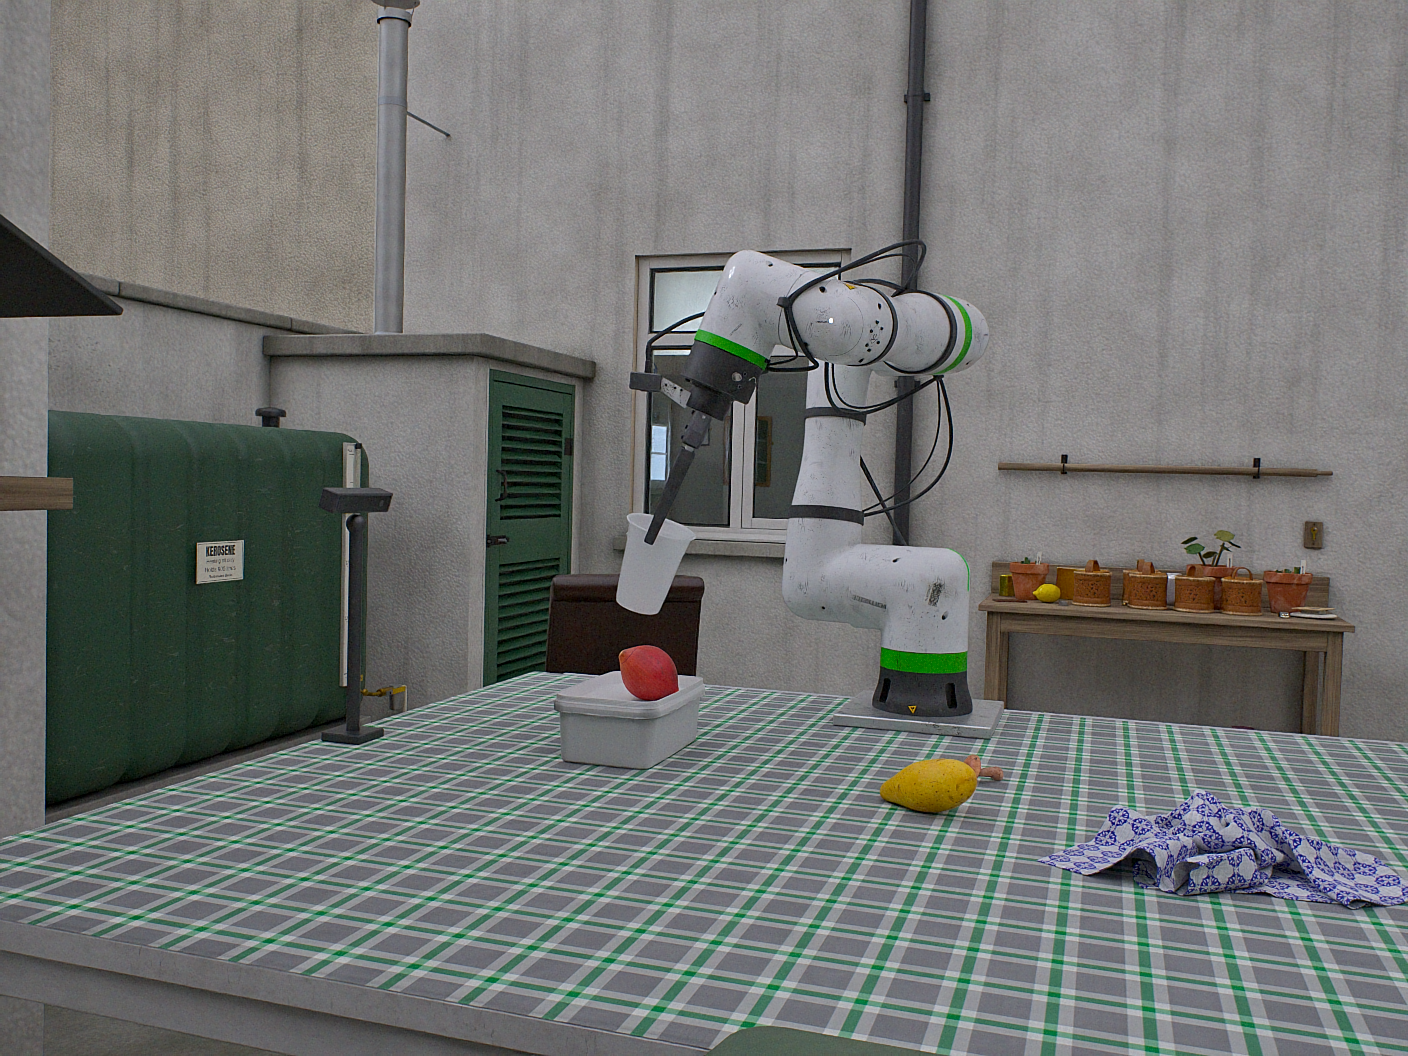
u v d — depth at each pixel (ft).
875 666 16.972
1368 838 4.247
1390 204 14.806
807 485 6.413
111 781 10.765
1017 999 2.825
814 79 17.018
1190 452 15.600
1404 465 14.835
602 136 18.053
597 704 4.962
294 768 4.821
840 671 17.132
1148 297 15.709
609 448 18.155
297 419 15.951
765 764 5.112
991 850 3.984
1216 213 15.426
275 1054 8.634
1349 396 15.004
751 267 5.136
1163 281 15.646
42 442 6.133
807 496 6.391
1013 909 3.430
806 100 17.062
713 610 17.705
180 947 2.995
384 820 4.136
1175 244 15.589
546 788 4.619
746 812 4.361
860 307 4.934
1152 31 15.606
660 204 17.793
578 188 18.198
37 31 6.012
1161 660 15.780
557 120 18.277
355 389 15.658
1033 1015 2.742
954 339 5.799
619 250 18.017
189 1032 3.008
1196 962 3.079
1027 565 15.341
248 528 12.240
